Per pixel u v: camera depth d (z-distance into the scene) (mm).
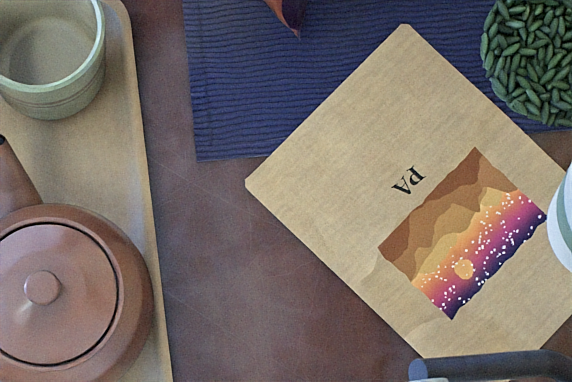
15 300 670
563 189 555
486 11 775
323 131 762
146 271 704
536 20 634
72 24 758
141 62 773
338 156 761
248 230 758
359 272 752
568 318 750
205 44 772
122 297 677
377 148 762
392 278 752
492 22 635
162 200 761
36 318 669
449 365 523
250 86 769
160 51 774
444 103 765
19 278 672
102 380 689
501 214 758
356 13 775
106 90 764
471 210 758
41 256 674
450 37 773
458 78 767
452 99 765
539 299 750
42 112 730
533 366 546
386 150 762
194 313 751
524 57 632
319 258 755
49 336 669
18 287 671
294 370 745
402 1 776
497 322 748
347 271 752
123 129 759
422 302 750
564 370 556
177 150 765
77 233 682
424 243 755
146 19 777
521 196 759
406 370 745
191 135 766
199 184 762
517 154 761
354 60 771
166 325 750
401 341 748
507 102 633
